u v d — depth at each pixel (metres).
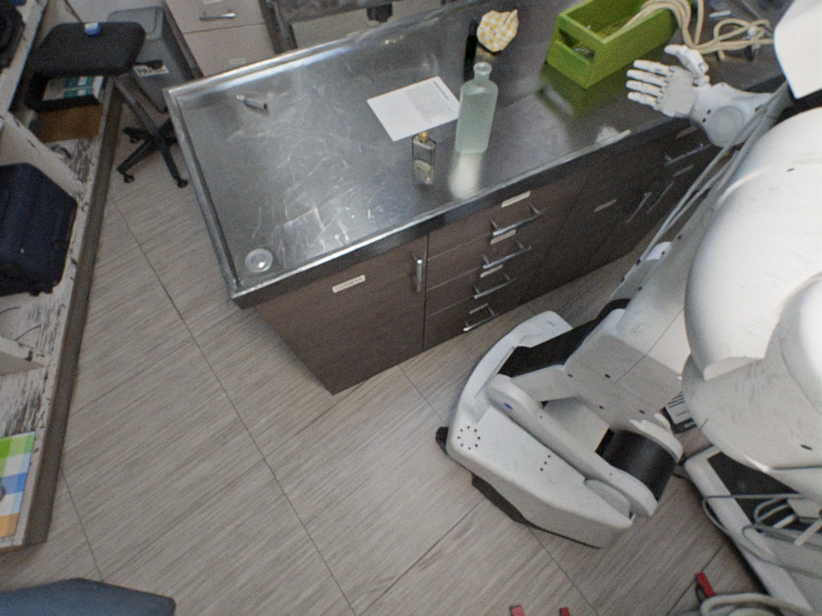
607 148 0.861
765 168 0.256
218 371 1.563
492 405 1.202
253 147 0.875
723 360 0.222
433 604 1.233
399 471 1.400
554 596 1.239
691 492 1.364
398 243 0.794
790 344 0.188
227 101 0.941
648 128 0.872
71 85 2.064
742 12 1.057
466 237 0.939
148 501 1.364
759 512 1.158
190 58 2.215
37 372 1.402
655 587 1.248
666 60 0.993
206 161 0.859
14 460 1.274
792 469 0.222
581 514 1.011
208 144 0.881
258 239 0.767
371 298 0.977
